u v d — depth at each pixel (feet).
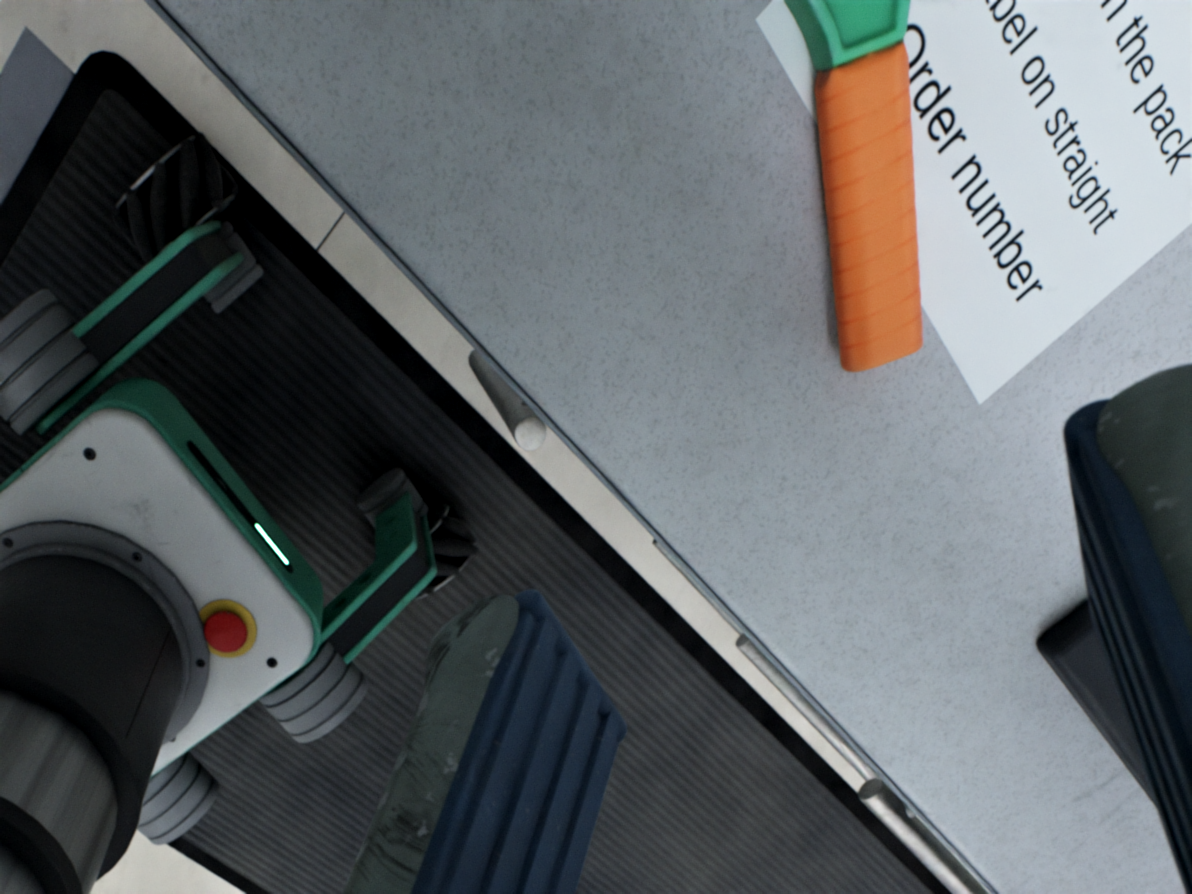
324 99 0.710
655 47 0.709
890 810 1.436
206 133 3.096
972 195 0.774
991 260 0.800
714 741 4.446
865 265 0.755
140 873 4.614
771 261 0.791
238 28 0.685
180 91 3.033
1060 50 0.727
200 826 4.475
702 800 4.618
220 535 2.495
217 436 3.569
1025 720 1.050
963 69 0.729
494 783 0.313
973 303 0.817
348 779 4.402
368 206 0.748
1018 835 1.136
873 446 0.878
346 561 3.859
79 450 2.358
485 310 0.793
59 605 2.178
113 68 2.983
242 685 2.725
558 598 4.013
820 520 0.911
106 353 2.515
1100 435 0.243
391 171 0.737
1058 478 0.908
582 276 0.786
